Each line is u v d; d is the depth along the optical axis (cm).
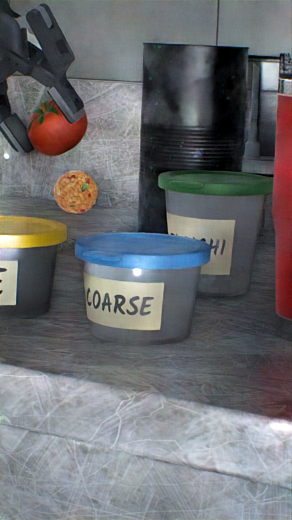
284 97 83.3
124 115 146.5
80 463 76.9
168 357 80.7
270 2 138.5
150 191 115.6
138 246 85.5
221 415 69.7
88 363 78.3
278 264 86.0
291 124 82.7
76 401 74.5
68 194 140.9
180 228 99.4
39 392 75.8
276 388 74.3
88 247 83.2
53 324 88.5
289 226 83.8
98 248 83.0
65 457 77.5
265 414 68.9
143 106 116.2
